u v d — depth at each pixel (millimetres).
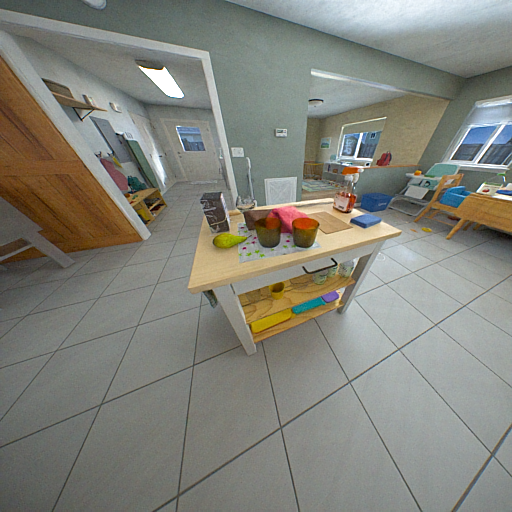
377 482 480
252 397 641
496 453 528
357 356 771
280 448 533
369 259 641
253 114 1436
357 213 705
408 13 1106
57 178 1175
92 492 462
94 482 476
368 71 1592
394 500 456
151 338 835
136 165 2618
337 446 538
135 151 2508
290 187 2031
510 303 1046
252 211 571
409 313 975
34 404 618
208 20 1043
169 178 3996
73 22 875
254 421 585
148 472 491
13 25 820
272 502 452
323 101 3161
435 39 1365
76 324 896
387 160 2428
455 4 1034
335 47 1379
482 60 1677
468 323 923
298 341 828
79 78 1845
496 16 1123
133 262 1380
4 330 863
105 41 946
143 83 2384
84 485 472
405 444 543
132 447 532
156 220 2169
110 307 993
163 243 1655
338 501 454
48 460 508
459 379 697
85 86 1908
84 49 1559
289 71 1355
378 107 3270
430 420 591
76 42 950
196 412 603
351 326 901
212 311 975
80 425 573
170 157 4221
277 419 590
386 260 1438
